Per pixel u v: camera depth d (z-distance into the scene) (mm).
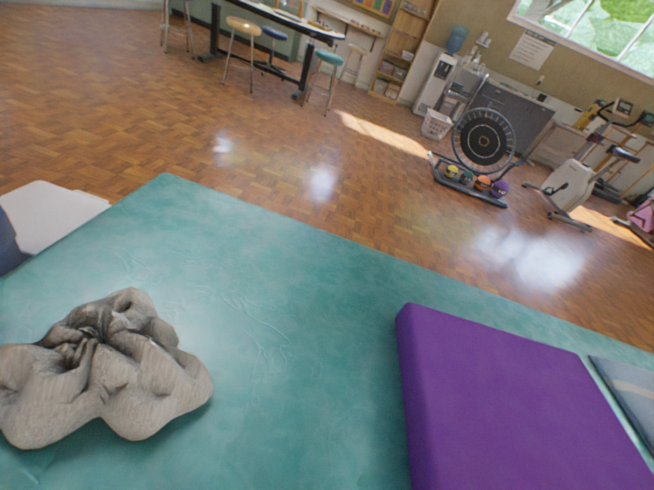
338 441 397
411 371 463
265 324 492
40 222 726
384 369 501
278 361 452
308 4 5061
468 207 2931
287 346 475
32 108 1805
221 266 553
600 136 3471
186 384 345
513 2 4635
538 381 513
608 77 5009
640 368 716
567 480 396
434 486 342
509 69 5164
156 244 542
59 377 277
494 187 3187
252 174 2068
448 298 703
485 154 3374
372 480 376
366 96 5299
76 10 3522
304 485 350
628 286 2768
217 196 708
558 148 5799
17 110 1743
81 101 2047
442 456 366
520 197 3765
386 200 2451
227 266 558
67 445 310
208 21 5020
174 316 451
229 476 334
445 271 1954
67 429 309
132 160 1746
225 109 2768
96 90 2233
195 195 684
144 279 482
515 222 3047
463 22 4879
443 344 505
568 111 5395
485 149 3377
